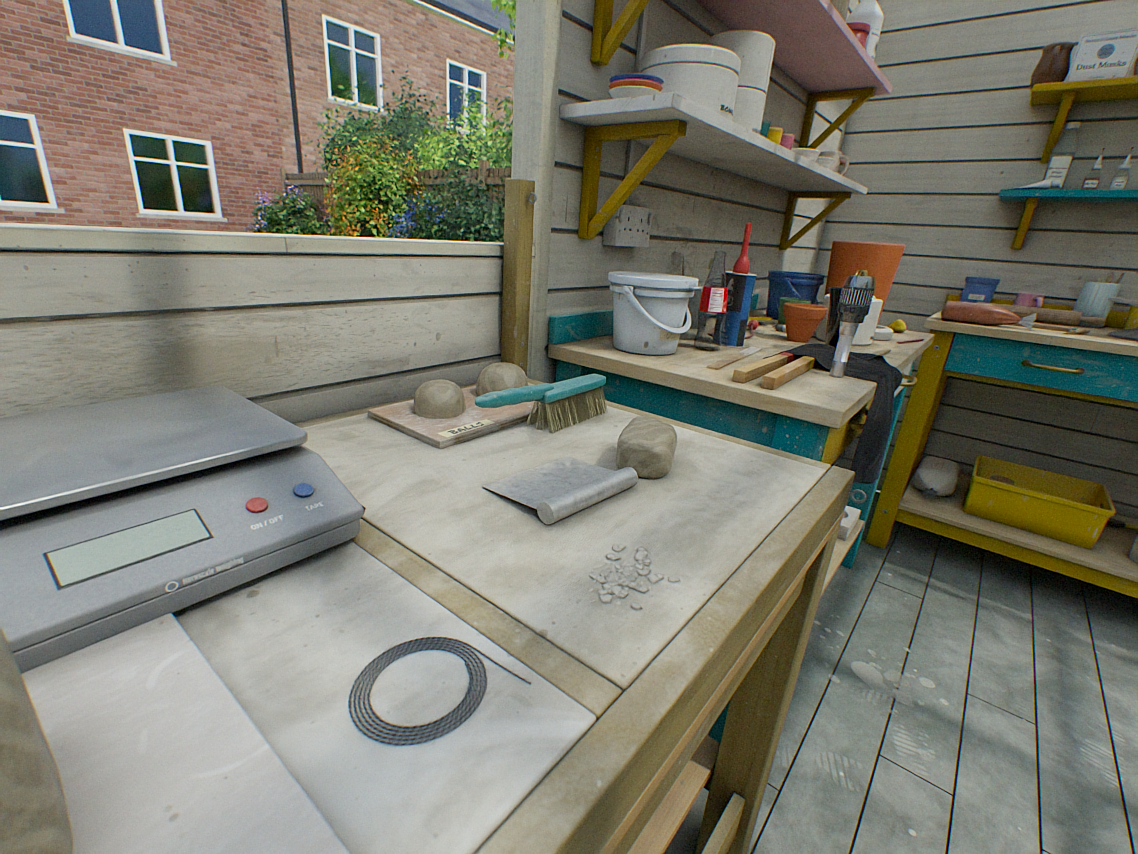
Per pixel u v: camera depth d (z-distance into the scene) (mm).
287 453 504
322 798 272
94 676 318
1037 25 1903
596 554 495
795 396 875
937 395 2280
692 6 1238
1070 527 1796
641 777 333
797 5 1228
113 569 360
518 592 436
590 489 571
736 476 681
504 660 366
